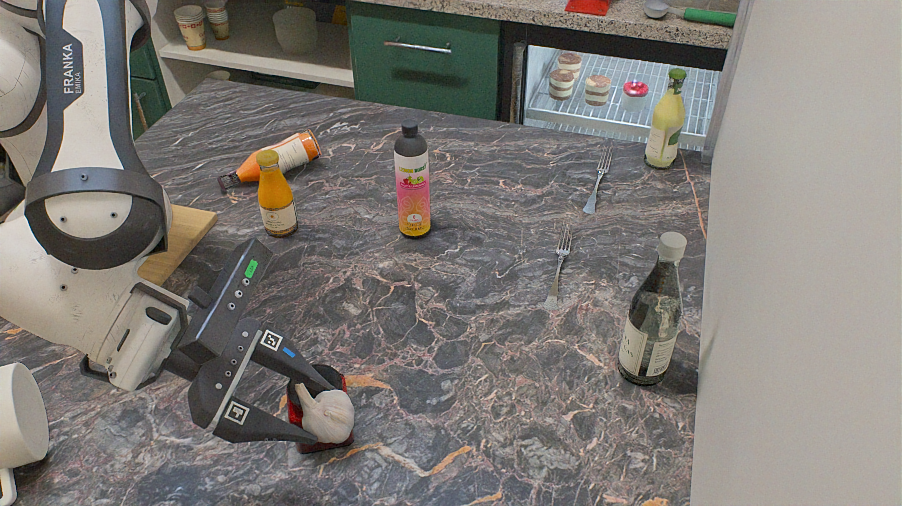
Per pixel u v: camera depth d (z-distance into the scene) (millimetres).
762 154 832
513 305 1118
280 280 1164
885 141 418
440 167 1394
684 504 868
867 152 447
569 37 1658
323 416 726
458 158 1417
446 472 903
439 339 1067
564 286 1148
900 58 420
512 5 1628
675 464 909
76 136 590
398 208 1212
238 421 688
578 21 1597
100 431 952
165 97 2191
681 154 1420
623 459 915
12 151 1007
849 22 553
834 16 606
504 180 1361
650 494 879
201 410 677
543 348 1053
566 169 1386
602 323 1088
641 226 1257
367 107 1564
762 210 764
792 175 650
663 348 946
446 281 1159
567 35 1657
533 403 980
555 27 1654
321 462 915
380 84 1891
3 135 934
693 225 1258
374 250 1216
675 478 894
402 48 1803
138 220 598
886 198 398
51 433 951
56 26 603
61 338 666
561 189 1339
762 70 960
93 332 660
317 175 1378
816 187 556
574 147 1442
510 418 962
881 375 357
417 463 913
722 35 1518
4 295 643
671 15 1582
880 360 362
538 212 1288
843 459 387
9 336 1078
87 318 659
